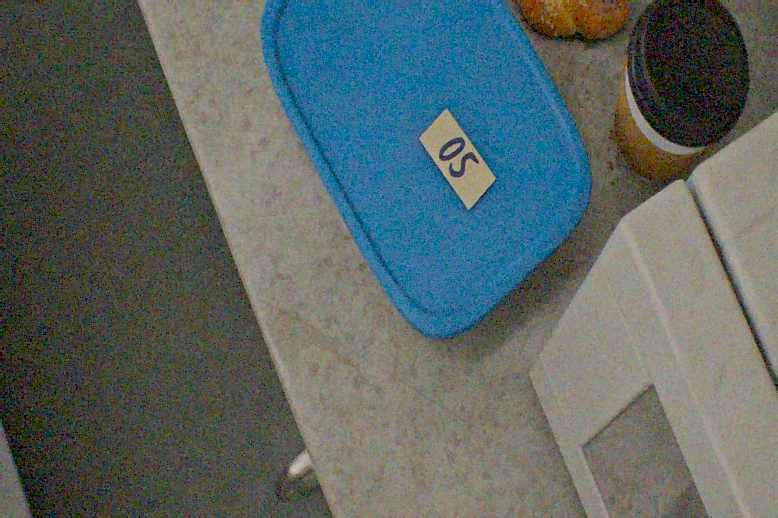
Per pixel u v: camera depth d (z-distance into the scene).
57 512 1.521
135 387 1.553
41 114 1.613
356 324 0.712
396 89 0.679
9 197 1.592
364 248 0.660
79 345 1.560
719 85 0.634
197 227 1.593
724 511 0.451
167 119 1.618
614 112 0.741
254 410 1.553
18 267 1.575
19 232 1.584
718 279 0.447
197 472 1.536
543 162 0.674
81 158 1.604
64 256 1.580
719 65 0.636
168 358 1.561
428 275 0.660
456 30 0.686
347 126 0.674
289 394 0.704
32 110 1.614
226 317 1.573
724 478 0.438
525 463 0.701
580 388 0.592
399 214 0.666
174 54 0.738
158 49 0.740
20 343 1.557
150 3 0.743
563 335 0.587
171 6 0.743
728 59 0.637
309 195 0.725
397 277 0.660
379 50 0.682
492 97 0.680
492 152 0.674
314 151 0.669
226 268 1.584
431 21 0.687
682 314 0.444
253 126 0.731
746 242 0.448
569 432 0.648
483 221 0.667
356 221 0.663
